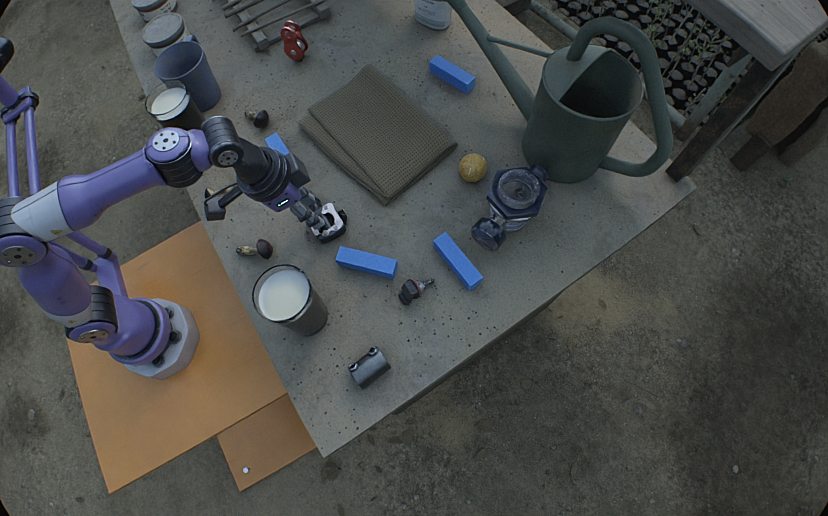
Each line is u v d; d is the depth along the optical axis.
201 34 0.888
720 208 1.551
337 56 0.834
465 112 0.765
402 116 0.736
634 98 0.584
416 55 0.825
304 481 1.262
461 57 0.818
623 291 1.447
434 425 1.312
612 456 1.249
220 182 0.732
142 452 0.700
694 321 1.393
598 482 1.225
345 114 0.748
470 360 1.291
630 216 0.672
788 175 1.597
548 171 0.684
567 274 0.641
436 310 0.628
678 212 1.553
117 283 0.730
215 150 0.416
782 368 1.313
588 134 0.576
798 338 1.347
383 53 0.831
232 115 0.789
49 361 1.432
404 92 0.789
